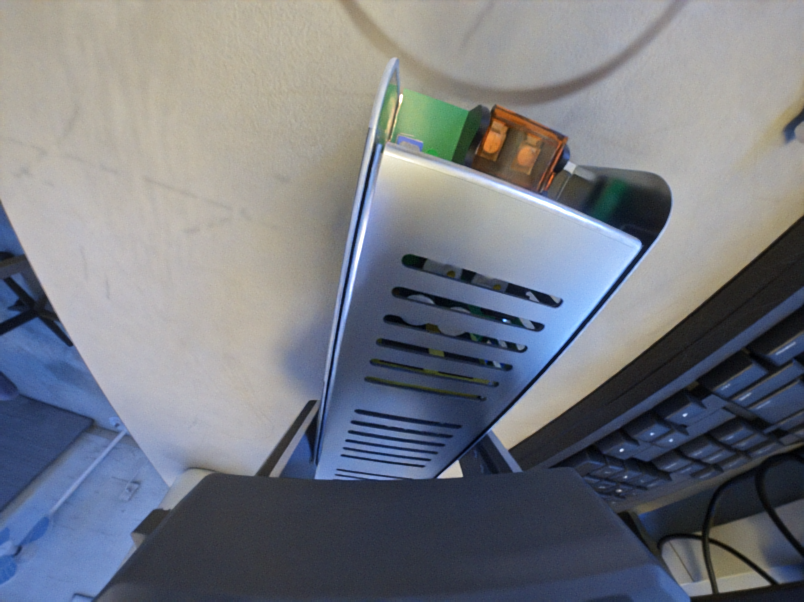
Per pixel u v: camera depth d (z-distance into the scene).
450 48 0.051
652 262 0.080
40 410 1.605
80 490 1.490
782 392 0.083
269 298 0.093
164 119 0.059
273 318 0.098
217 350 0.111
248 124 0.060
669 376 0.092
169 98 0.056
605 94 0.054
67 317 0.102
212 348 0.110
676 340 0.094
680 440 0.106
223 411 0.143
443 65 0.053
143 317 0.100
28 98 0.053
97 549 1.316
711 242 0.074
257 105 0.058
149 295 0.093
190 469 0.206
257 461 0.187
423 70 0.053
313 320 0.098
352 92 0.056
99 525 1.405
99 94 0.054
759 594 0.127
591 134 0.059
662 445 0.109
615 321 0.096
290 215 0.075
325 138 0.062
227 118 0.059
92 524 1.392
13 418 1.486
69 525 1.335
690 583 0.248
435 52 0.051
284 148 0.064
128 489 1.587
